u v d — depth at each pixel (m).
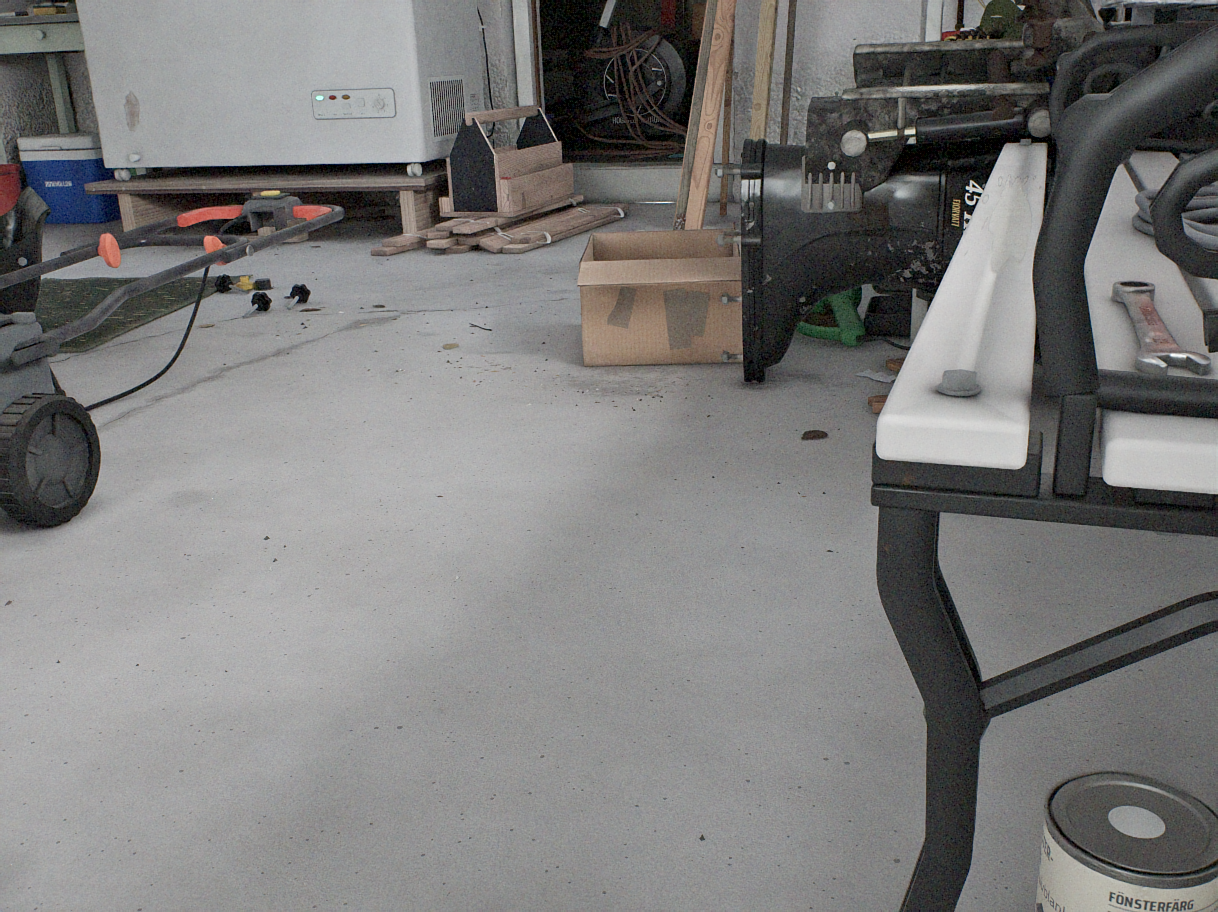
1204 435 0.424
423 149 3.689
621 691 1.056
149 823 0.898
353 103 3.679
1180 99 0.404
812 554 1.323
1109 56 1.560
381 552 1.378
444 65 3.818
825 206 1.827
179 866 0.848
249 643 1.172
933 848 0.534
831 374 2.045
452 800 0.910
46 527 1.497
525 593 1.257
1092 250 0.796
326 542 1.414
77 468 1.528
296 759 0.973
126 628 1.214
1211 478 0.416
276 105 3.748
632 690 1.057
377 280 3.108
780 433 1.744
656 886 0.807
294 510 1.520
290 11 3.635
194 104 3.816
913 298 2.082
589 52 5.250
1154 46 1.589
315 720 1.030
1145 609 1.166
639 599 1.232
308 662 1.131
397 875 0.828
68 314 2.806
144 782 0.950
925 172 1.781
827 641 1.130
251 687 1.089
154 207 4.062
